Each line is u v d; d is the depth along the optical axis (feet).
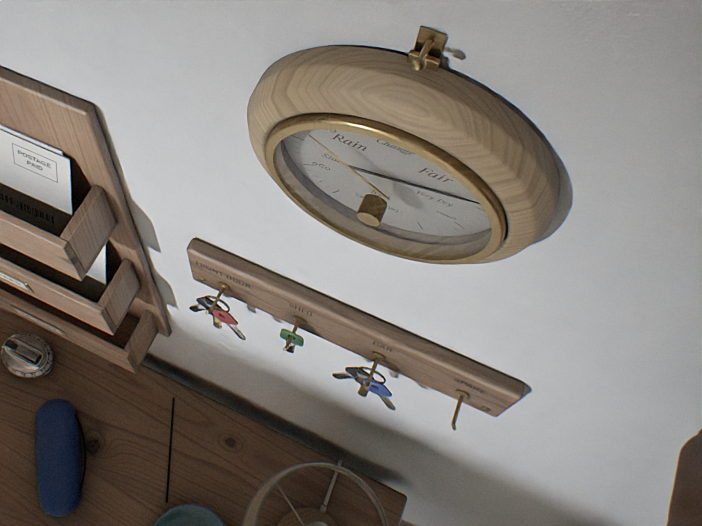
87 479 3.522
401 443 3.036
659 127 1.003
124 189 2.110
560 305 1.518
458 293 1.685
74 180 2.117
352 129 1.128
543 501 2.777
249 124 1.329
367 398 2.723
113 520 3.428
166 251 2.393
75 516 3.439
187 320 2.988
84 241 2.071
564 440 2.147
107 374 3.784
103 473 3.536
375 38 1.115
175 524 3.383
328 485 3.496
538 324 1.631
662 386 1.604
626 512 2.431
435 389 2.128
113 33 1.446
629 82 0.963
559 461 2.319
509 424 2.250
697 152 1.008
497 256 1.290
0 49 1.734
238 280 2.135
